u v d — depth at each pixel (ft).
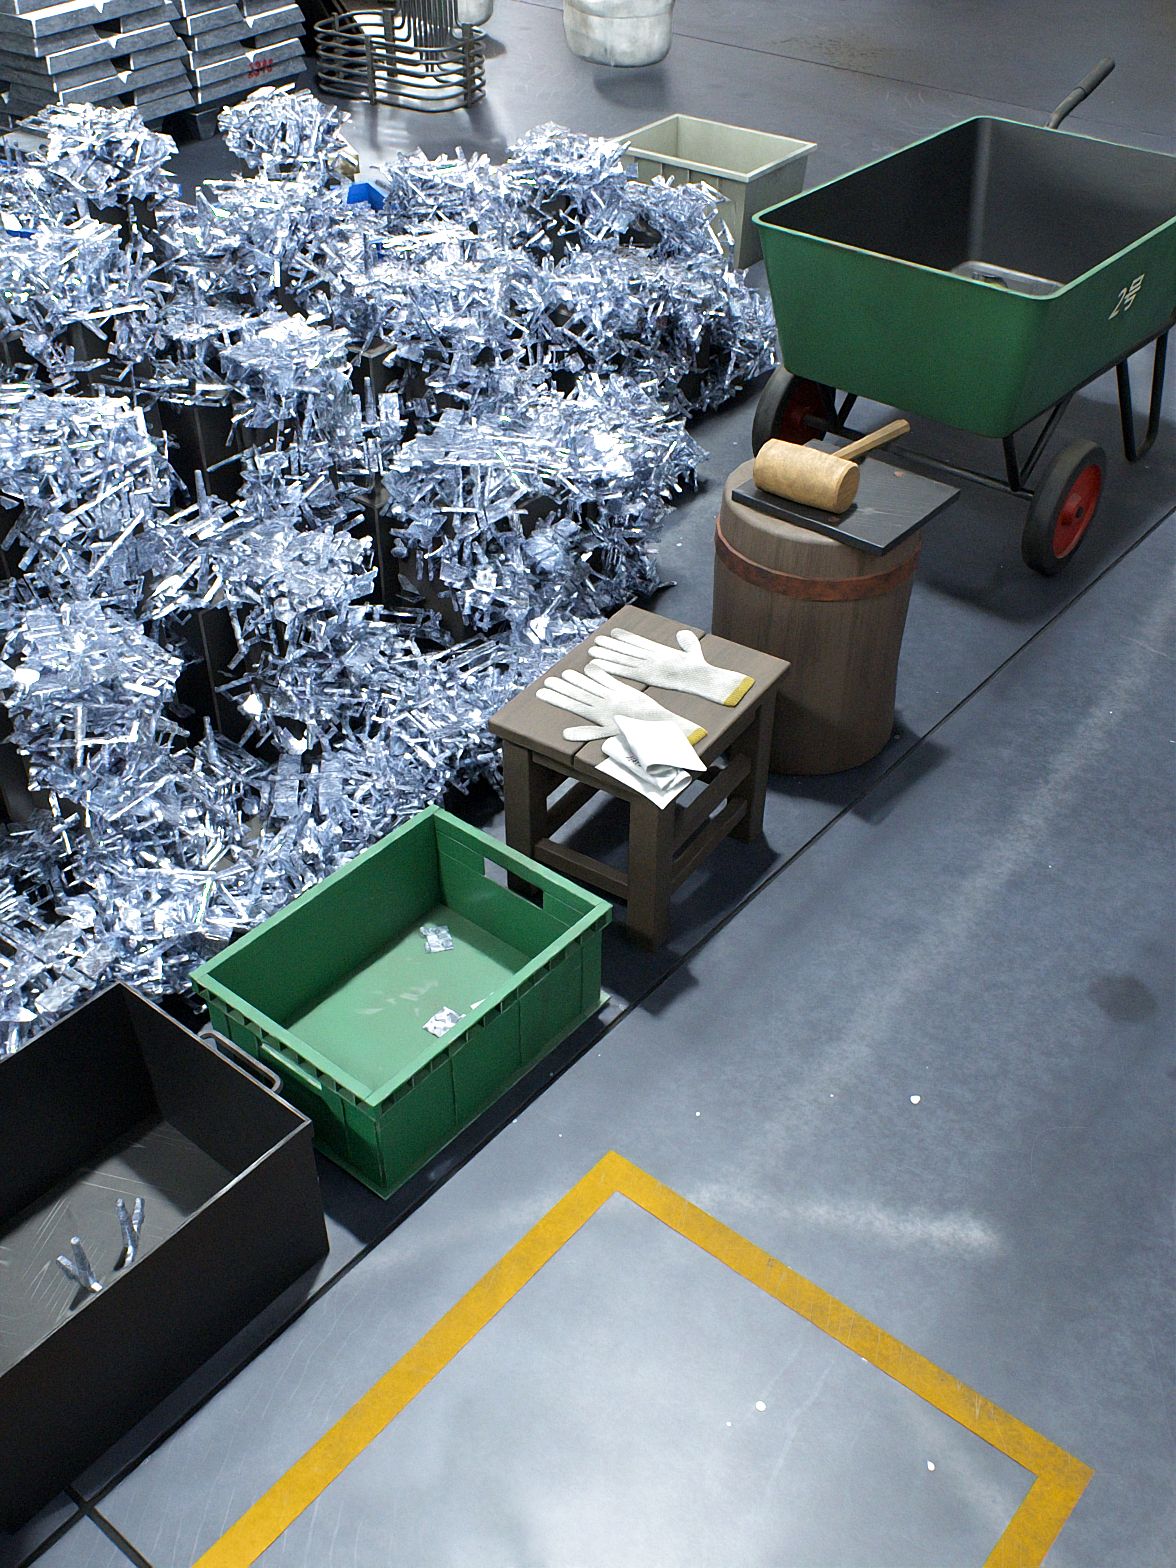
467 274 7.748
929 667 8.388
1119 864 7.155
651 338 9.756
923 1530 4.757
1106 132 15.970
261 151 7.911
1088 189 9.809
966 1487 4.864
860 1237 5.574
